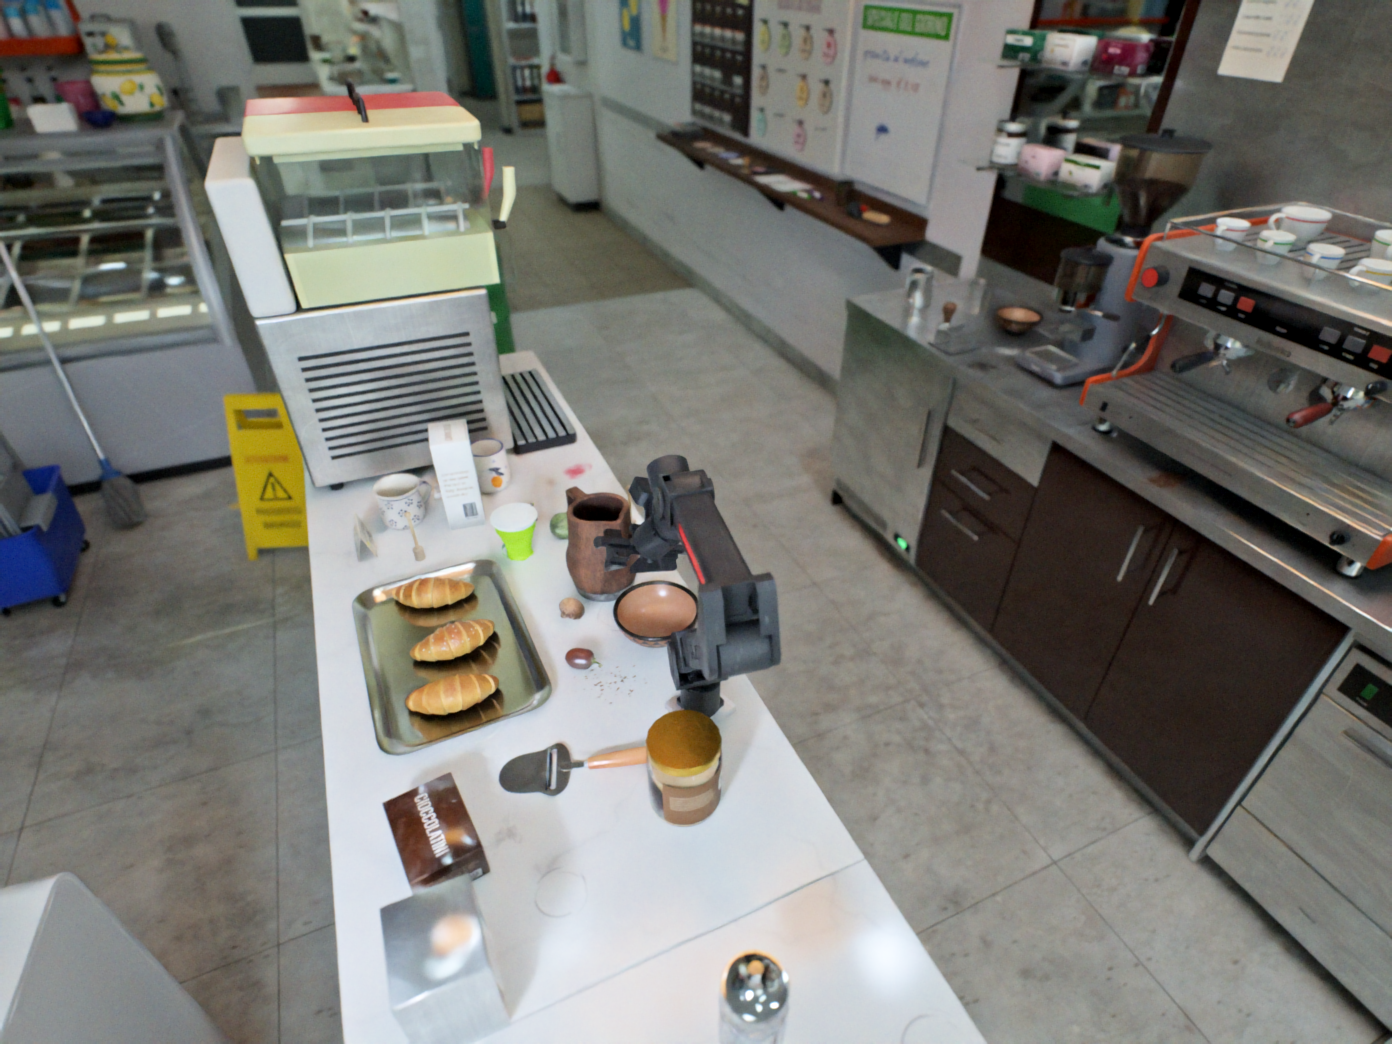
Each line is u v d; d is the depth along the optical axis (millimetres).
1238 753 1764
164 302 3195
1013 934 1832
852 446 2924
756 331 4680
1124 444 1913
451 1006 766
